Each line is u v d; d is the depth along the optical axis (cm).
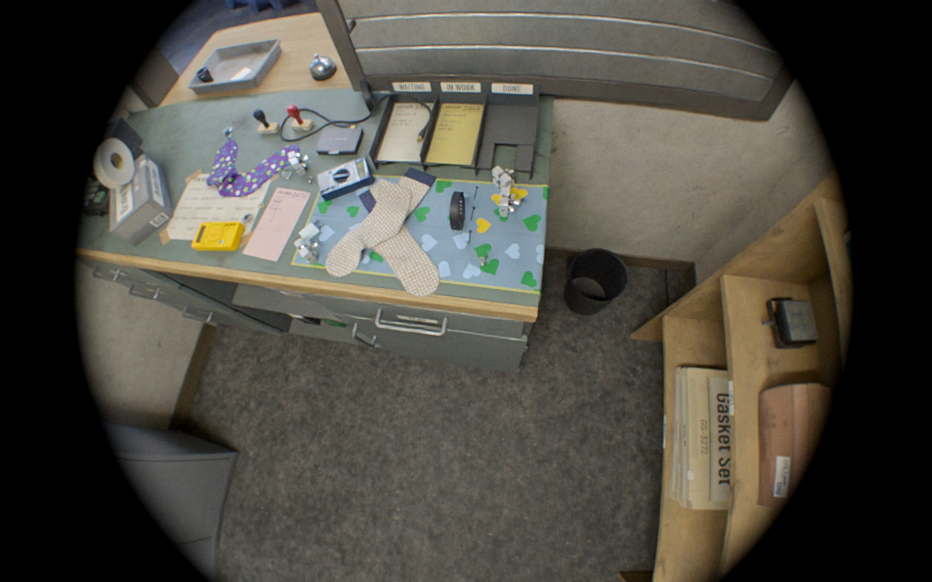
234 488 144.4
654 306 157.1
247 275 74.9
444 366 157.0
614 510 127.5
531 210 73.2
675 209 121.7
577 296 141.1
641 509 126.3
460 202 73.1
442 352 122.4
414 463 142.6
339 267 72.3
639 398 142.7
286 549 132.8
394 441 146.8
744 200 108.9
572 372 150.1
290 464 146.9
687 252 146.8
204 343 168.9
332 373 161.2
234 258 77.2
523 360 154.3
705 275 141.8
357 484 141.3
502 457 140.1
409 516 134.7
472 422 146.6
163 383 145.9
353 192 80.3
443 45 77.2
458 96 82.0
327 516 137.2
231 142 92.1
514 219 72.9
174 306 142.5
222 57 112.9
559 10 64.7
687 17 59.3
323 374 161.4
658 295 158.8
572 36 69.4
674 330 117.3
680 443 98.9
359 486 141.0
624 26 64.8
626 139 97.0
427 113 83.5
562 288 165.3
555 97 88.7
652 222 131.9
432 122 80.8
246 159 89.5
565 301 161.0
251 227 80.0
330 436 150.1
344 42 78.5
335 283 71.6
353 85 90.8
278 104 97.2
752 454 67.9
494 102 82.0
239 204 83.3
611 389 145.5
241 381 164.1
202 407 160.8
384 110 81.7
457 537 130.0
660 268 162.4
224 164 89.2
